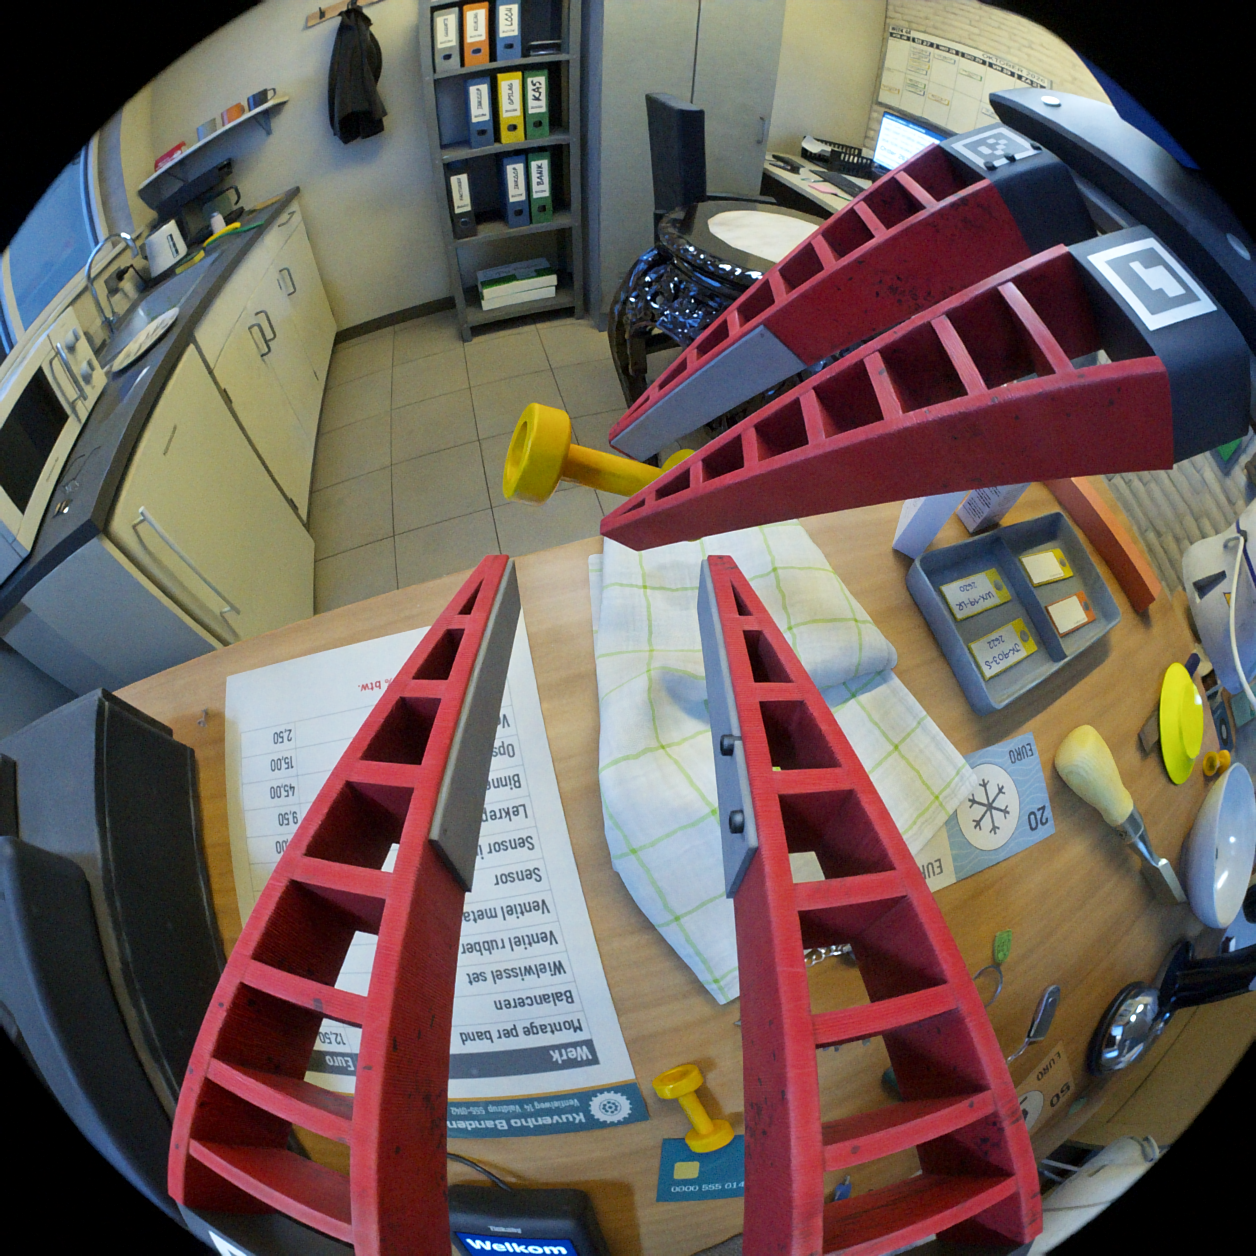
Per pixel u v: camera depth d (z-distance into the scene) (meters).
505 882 0.246
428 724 0.071
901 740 0.282
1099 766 0.237
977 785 0.270
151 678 0.281
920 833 0.258
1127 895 0.228
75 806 0.142
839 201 1.233
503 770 0.271
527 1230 0.121
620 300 0.794
